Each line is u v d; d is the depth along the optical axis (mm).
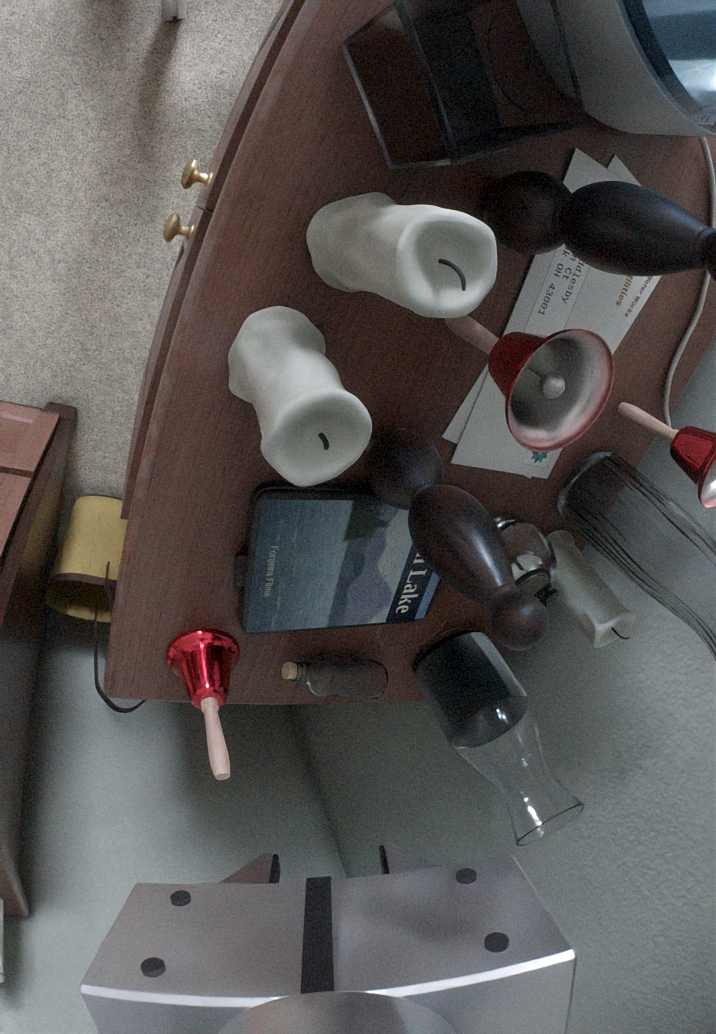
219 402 292
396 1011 74
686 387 457
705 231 154
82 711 892
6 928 491
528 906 104
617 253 188
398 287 176
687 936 320
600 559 524
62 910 562
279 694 470
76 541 933
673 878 356
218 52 682
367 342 303
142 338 944
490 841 564
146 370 822
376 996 77
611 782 448
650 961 339
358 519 358
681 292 360
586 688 505
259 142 218
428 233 171
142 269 869
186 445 300
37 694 869
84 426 998
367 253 198
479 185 266
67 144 687
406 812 721
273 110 210
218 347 273
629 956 359
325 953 91
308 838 872
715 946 294
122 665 382
